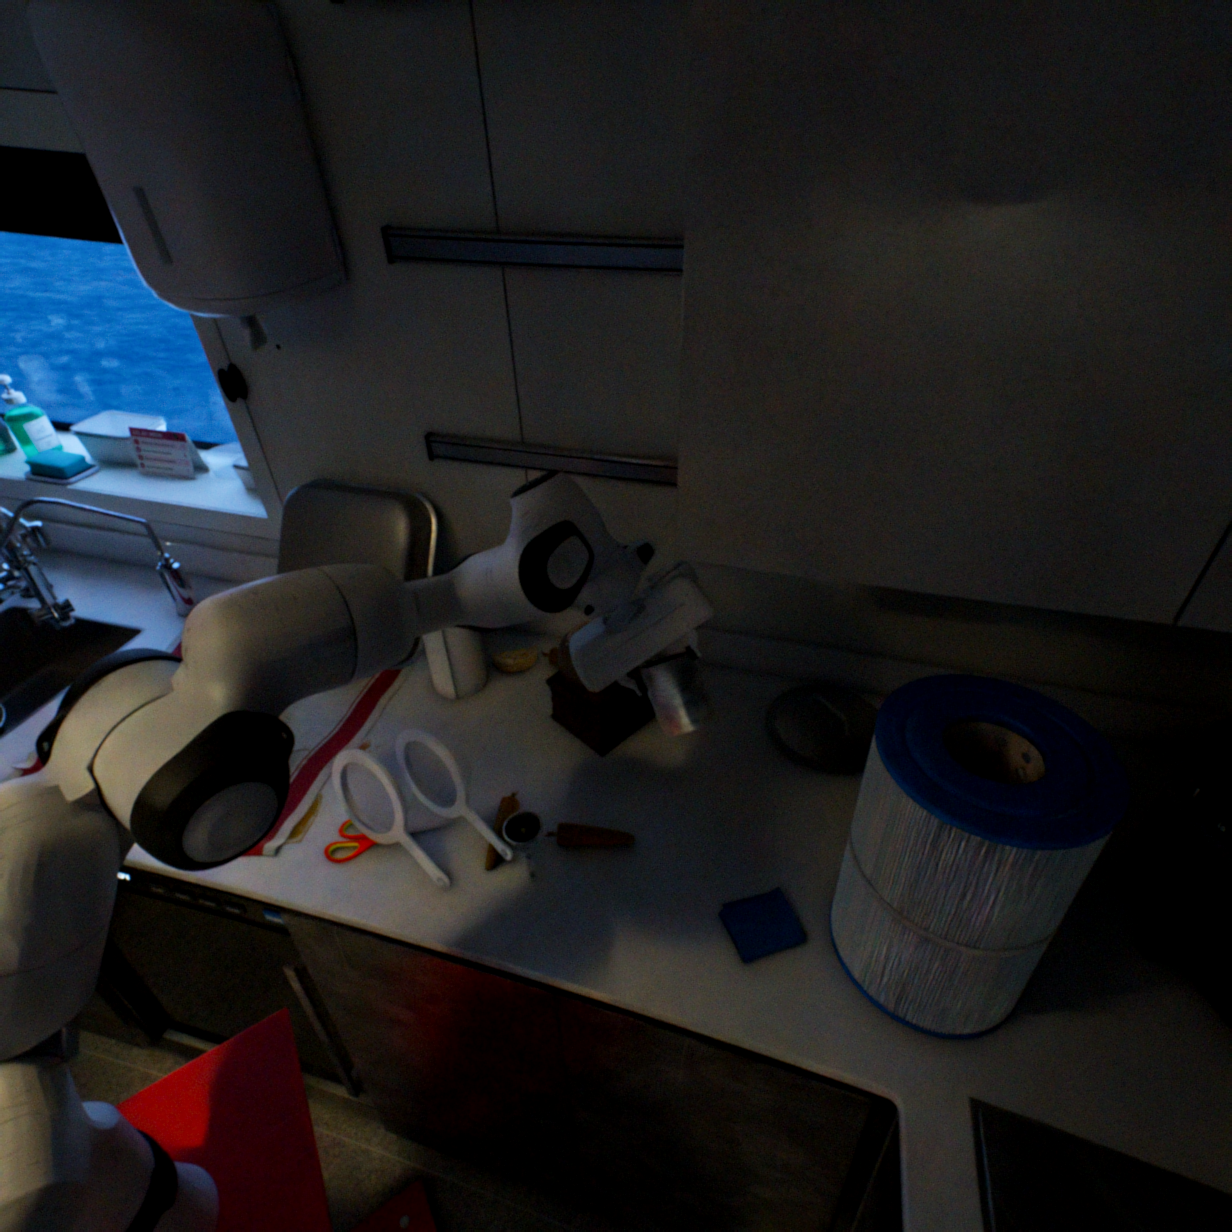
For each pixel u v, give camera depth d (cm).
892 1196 89.7
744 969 98.6
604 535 90.3
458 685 138.7
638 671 129.5
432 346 125.3
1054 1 55.9
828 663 137.1
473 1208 157.9
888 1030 92.6
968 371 70.4
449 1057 127.3
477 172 107.4
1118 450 70.9
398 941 109.3
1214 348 64.6
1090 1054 90.8
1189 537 73.6
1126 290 63.8
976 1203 80.4
